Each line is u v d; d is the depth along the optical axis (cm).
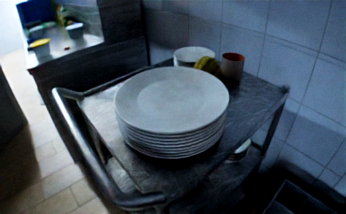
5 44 398.2
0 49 393.8
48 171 135.8
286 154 76.9
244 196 97.0
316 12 47.0
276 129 76.7
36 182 126.8
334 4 41.8
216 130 39.7
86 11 111.0
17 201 111.8
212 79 49.9
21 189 120.3
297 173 75.2
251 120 50.1
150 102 44.6
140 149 39.7
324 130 59.2
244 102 56.7
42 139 164.6
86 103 59.1
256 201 105.0
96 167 29.9
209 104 42.6
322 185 66.2
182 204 64.9
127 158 41.6
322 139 60.9
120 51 113.8
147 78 52.5
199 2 80.6
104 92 63.9
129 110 41.3
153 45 123.2
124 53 116.3
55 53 95.3
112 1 97.9
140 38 119.0
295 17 53.0
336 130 55.4
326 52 49.6
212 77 50.4
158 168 39.3
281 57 63.0
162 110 42.1
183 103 43.9
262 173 92.9
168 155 38.2
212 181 72.0
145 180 37.1
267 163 87.7
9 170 133.4
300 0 49.2
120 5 102.0
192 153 39.4
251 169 73.7
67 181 129.5
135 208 26.9
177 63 70.9
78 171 137.2
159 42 116.8
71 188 124.9
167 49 113.5
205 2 78.2
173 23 99.8
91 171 29.7
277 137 77.7
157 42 118.5
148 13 112.8
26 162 141.7
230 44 78.2
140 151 40.3
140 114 40.7
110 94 62.7
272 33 61.8
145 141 37.7
